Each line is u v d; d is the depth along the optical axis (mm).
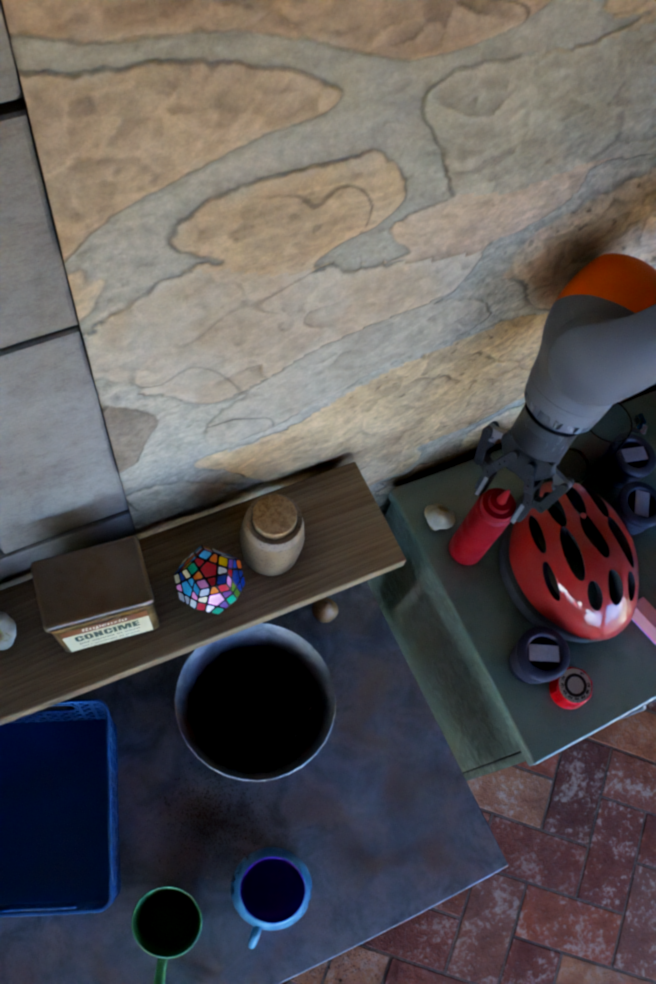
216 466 936
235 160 533
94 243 542
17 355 603
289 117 511
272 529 881
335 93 511
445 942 1795
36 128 430
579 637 1095
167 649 921
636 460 1219
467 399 1083
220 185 546
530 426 921
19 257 513
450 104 559
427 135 586
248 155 534
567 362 788
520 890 1866
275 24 441
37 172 460
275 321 715
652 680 1137
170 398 762
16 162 445
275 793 1075
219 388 778
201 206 554
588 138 667
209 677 1101
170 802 1052
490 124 592
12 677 883
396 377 930
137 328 637
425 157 611
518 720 1089
